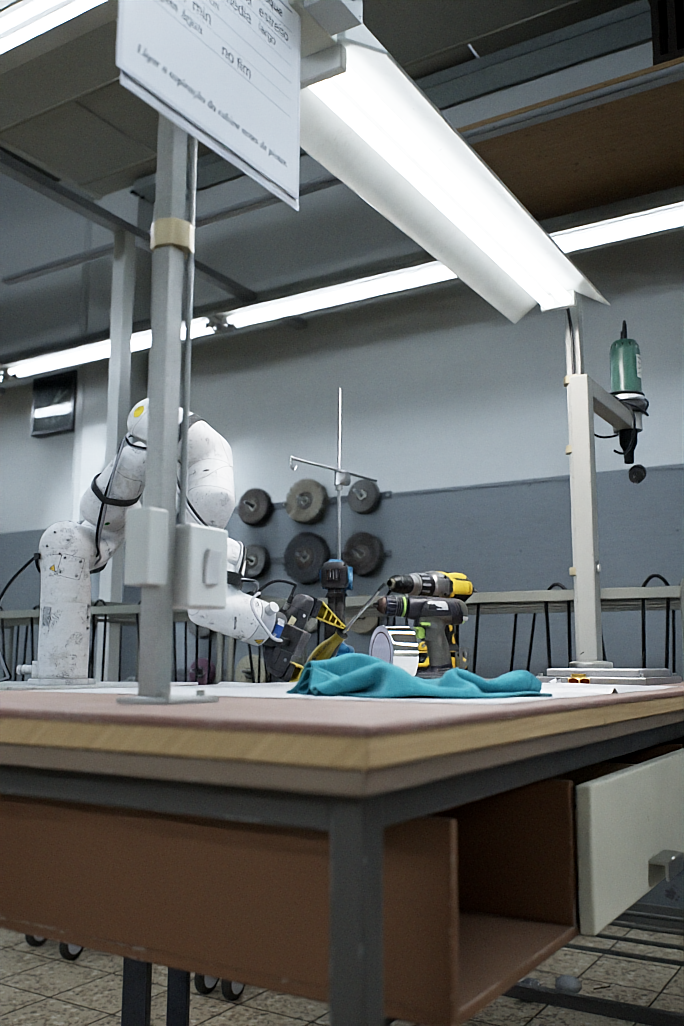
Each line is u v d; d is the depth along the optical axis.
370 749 0.645
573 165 3.300
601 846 1.085
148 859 0.975
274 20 1.219
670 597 2.237
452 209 1.776
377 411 4.447
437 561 4.179
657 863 1.245
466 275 2.051
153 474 1.009
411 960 0.808
